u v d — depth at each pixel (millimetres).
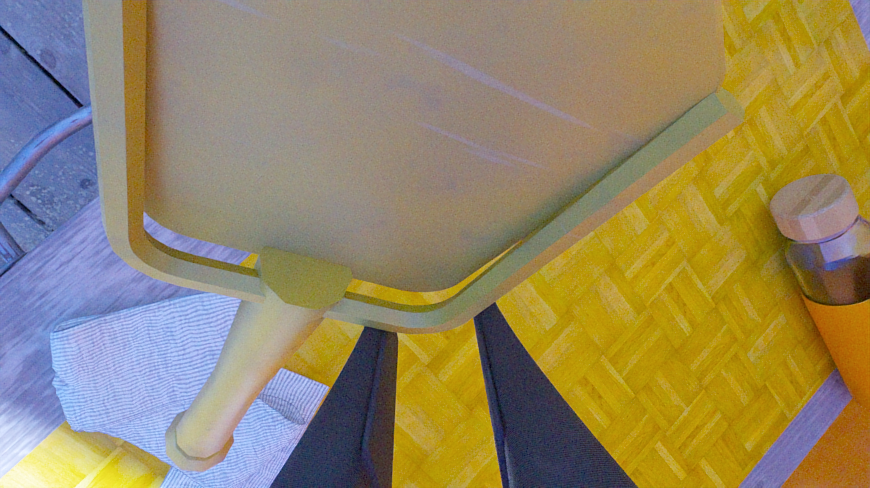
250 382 136
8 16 713
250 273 101
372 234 97
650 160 73
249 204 90
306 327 109
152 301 311
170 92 69
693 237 445
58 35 734
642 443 459
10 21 714
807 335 513
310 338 345
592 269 414
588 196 81
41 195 754
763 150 458
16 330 290
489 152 77
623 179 76
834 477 648
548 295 404
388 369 105
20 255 292
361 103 70
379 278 112
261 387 145
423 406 381
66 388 289
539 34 60
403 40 61
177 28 61
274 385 338
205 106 71
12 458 298
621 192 77
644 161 74
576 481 63
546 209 88
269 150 78
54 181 757
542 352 409
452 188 84
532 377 86
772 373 503
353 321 109
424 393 379
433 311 111
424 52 62
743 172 454
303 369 346
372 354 103
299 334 111
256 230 97
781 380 509
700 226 446
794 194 444
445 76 65
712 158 440
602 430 441
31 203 751
